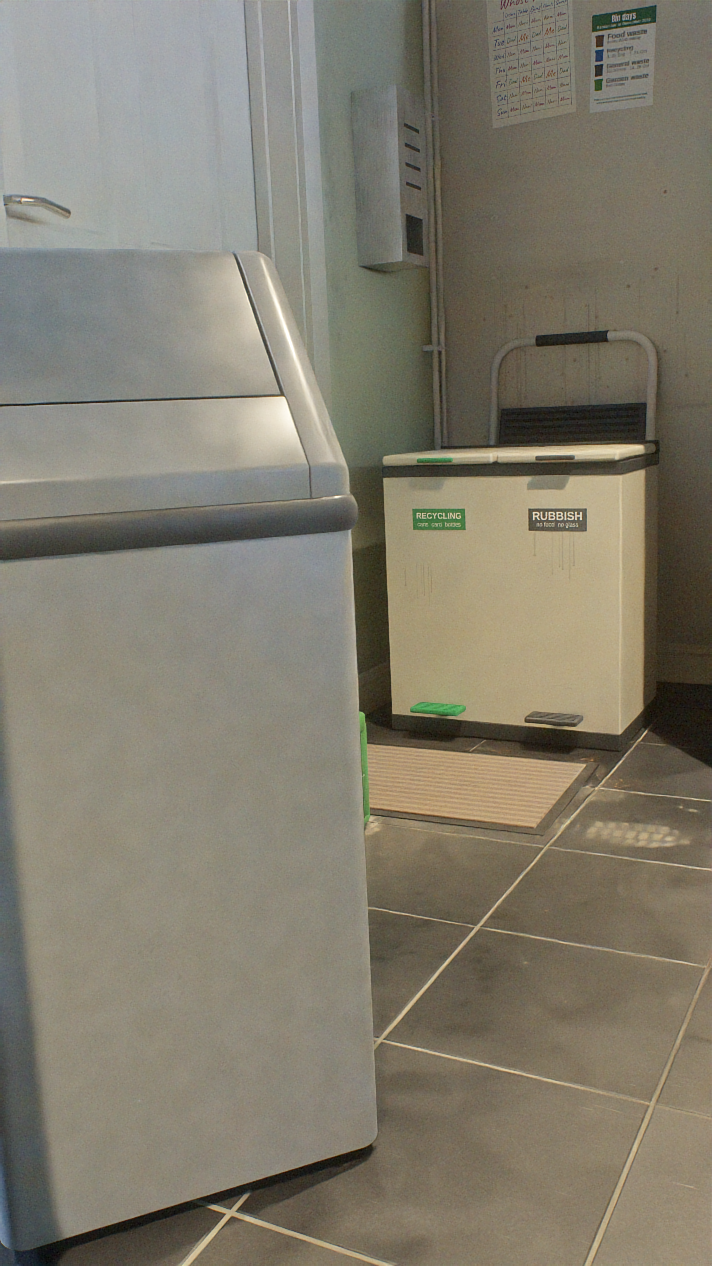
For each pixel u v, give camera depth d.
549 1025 1.279
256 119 2.255
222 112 2.177
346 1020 1.025
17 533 0.838
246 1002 0.983
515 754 2.283
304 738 0.962
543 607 2.281
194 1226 0.984
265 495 0.913
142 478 0.873
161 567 0.890
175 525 0.882
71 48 1.803
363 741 1.878
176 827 0.931
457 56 2.765
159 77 2.005
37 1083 0.921
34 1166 0.932
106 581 0.875
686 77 2.541
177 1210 1.005
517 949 1.461
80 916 0.912
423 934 1.515
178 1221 0.991
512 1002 1.332
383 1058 1.228
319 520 0.928
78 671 0.879
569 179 2.700
